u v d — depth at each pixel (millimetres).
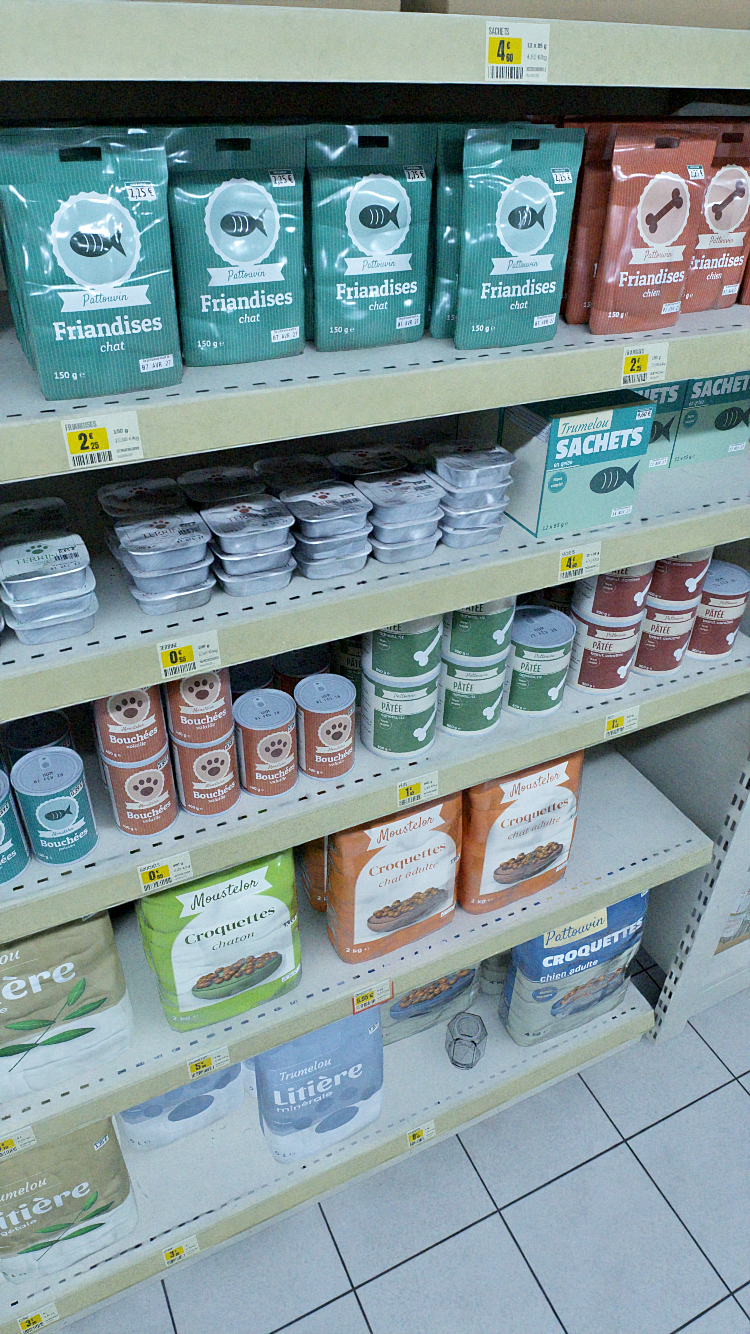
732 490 1130
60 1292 1398
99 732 915
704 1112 1799
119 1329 1468
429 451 957
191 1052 1204
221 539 848
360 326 820
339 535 895
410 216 789
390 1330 1477
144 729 909
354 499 909
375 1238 1594
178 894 1095
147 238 666
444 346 855
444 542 985
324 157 741
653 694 1232
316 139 730
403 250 801
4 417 671
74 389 699
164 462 1158
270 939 1192
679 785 1733
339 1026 1466
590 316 898
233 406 725
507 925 1391
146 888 975
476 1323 1488
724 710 1570
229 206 718
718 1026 1960
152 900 1088
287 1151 1544
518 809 1301
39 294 653
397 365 801
